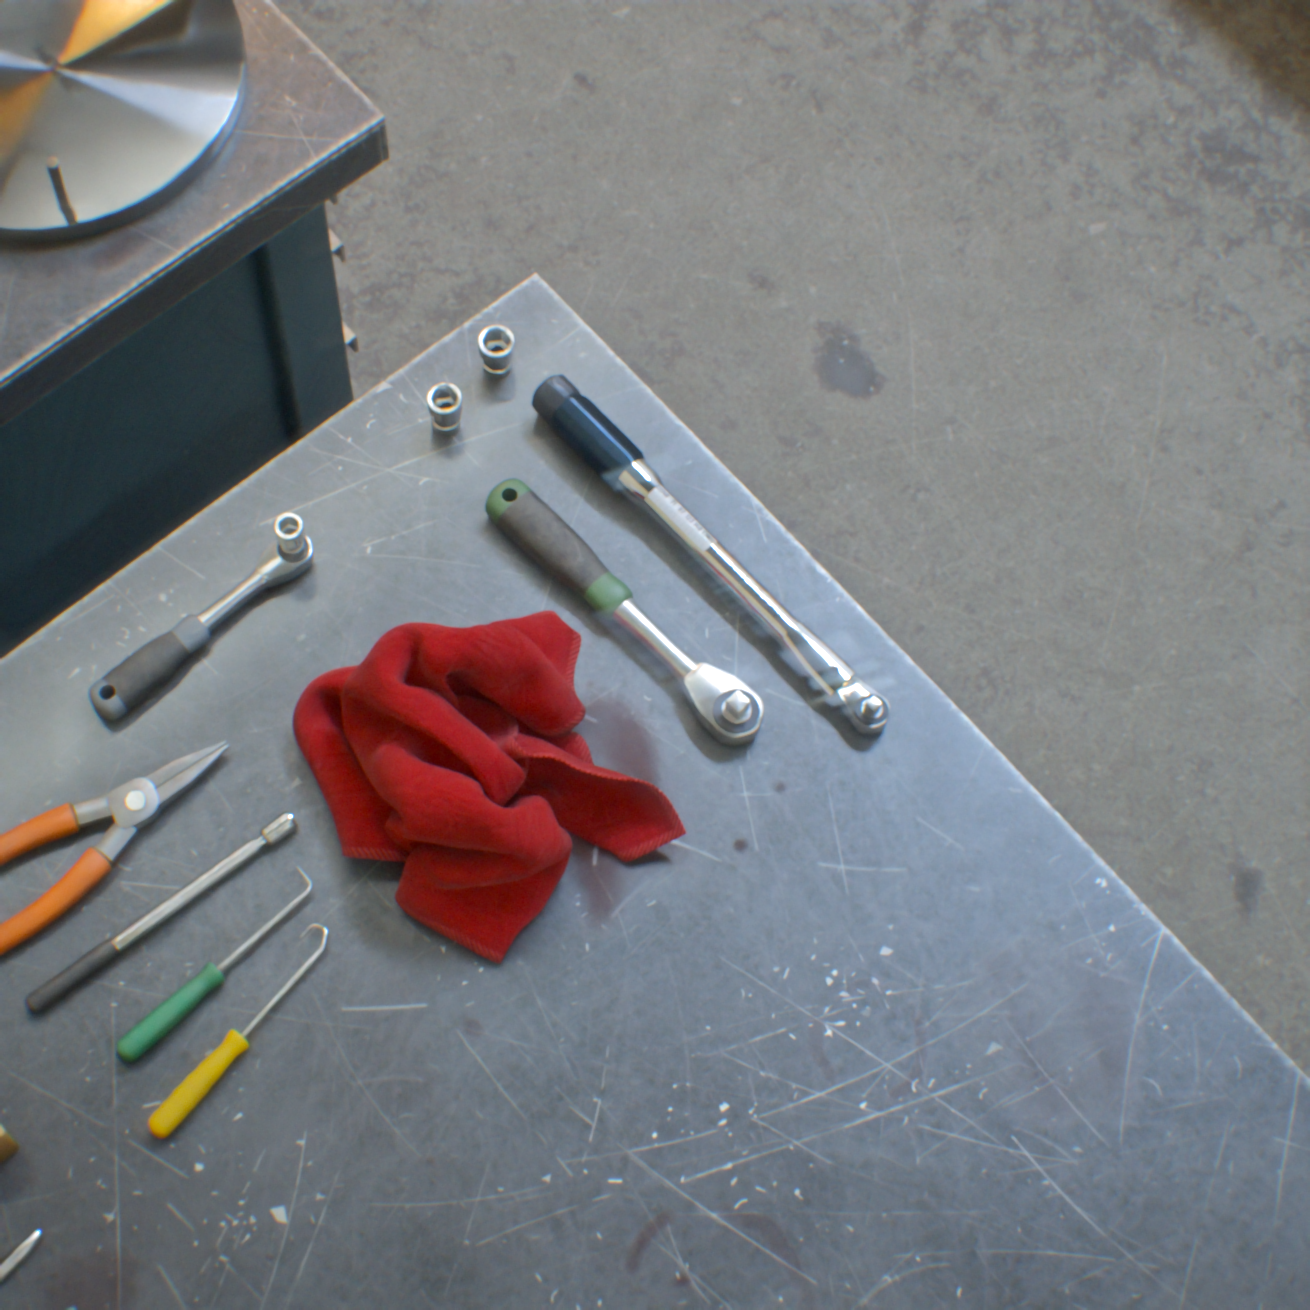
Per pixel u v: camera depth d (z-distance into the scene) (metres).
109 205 1.432
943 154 2.544
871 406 2.417
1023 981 1.266
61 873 1.278
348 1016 1.251
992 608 2.330
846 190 2.522
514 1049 1.246
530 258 2.478
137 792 1.284
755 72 2.582
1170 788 2.258
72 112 1.460
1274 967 2.188
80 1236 1.199
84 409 1.566
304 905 1.275
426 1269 1.198
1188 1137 1.232
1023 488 2.383
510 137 2.540
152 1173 1.214
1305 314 2.476
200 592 1.347
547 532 1.345
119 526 1.710
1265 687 2.302
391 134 2.539
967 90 2.580
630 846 1.284
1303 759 2.272
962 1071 1.246
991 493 2.380
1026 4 2.632
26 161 1.445
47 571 1.685
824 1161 1.225
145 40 1.483
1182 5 2.641
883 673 1.336
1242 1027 1.257
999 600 2.333
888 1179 1.222
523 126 2.546
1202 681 2.303
